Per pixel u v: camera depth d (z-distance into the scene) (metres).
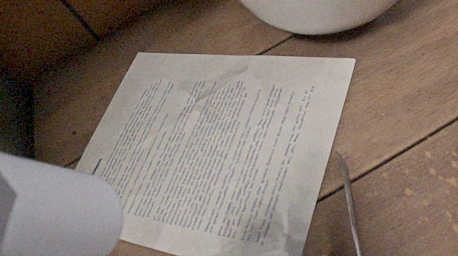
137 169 0.480
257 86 0.498
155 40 0.599
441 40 0.465
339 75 0.474
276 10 0.433
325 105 0.458
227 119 0.484
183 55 0.565
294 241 0.386
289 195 0.412
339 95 0.460
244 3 0.453
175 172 0.464
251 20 0.566
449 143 0.398
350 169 0.412
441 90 0.431
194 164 0.463
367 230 0.374
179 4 0.629
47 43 0.618
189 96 0.522
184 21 0.604
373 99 0.448
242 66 0.524
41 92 0.611
